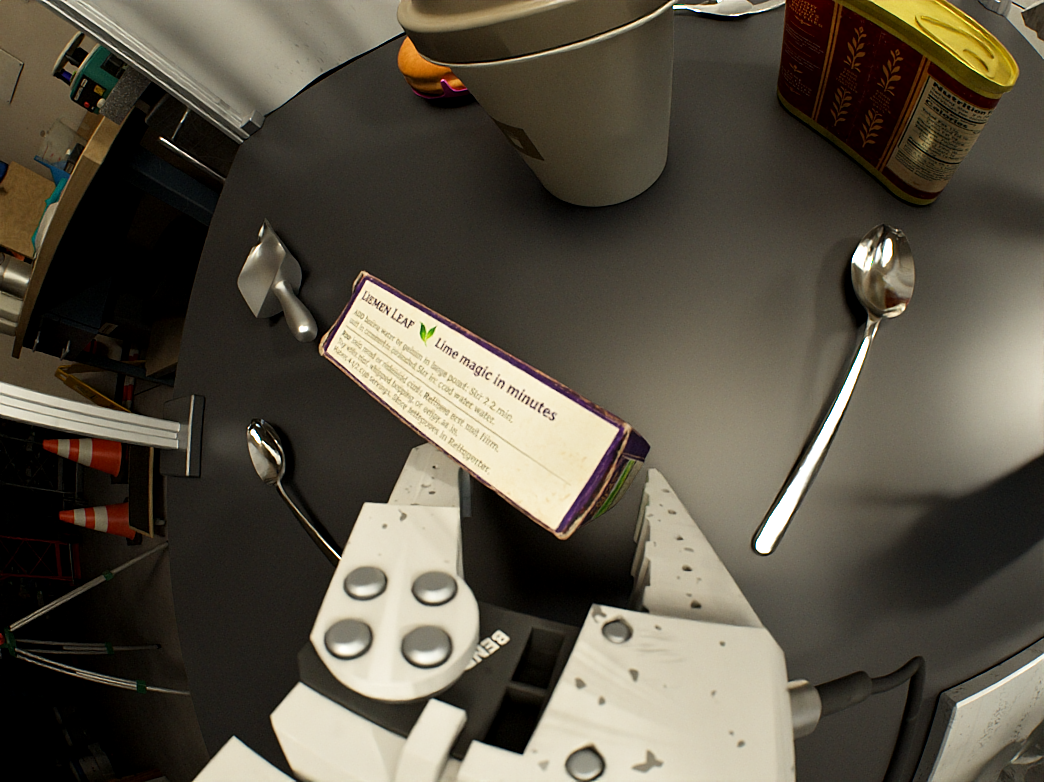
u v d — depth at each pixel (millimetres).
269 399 219
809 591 112
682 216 157
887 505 108
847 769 81
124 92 242
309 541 188
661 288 154
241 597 200
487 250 185
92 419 173
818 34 94
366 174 232
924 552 97
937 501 99
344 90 278
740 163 152
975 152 104
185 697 1245
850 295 127
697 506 134
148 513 1333
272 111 360
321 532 186
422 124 225
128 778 1031
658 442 143
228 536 213
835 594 108
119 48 162
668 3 74
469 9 76
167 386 1636
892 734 78
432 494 90
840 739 88
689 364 145
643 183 158
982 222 102
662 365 148
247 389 229
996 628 70
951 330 107
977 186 104
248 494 211
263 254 252
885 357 118
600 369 156
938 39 52
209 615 210
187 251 982
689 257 153
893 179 116
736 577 123
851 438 118
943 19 51
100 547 1855
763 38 159
